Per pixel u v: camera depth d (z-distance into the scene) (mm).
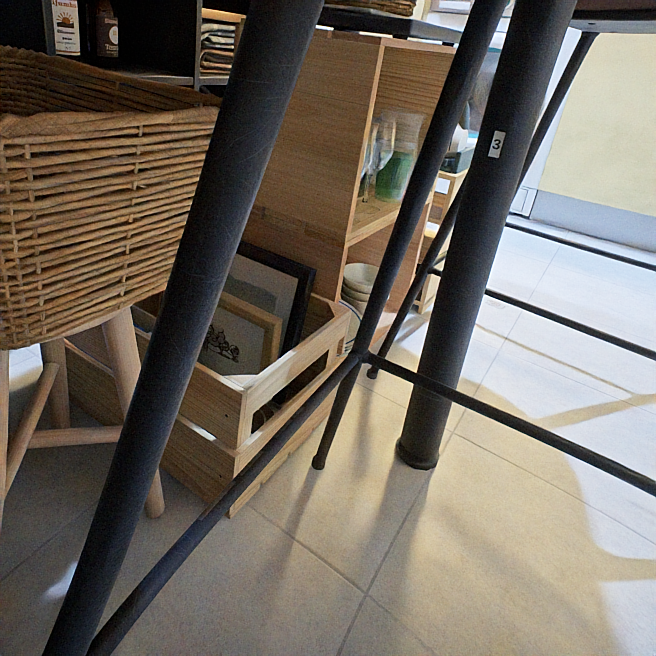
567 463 845
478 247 646
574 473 828
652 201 1803
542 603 639
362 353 615
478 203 630
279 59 176
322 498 715
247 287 877
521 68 568
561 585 662
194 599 580
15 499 666
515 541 700
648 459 889
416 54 1045
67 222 343
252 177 193
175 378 220
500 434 883
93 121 321
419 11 2062
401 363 1035
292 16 172
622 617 652
